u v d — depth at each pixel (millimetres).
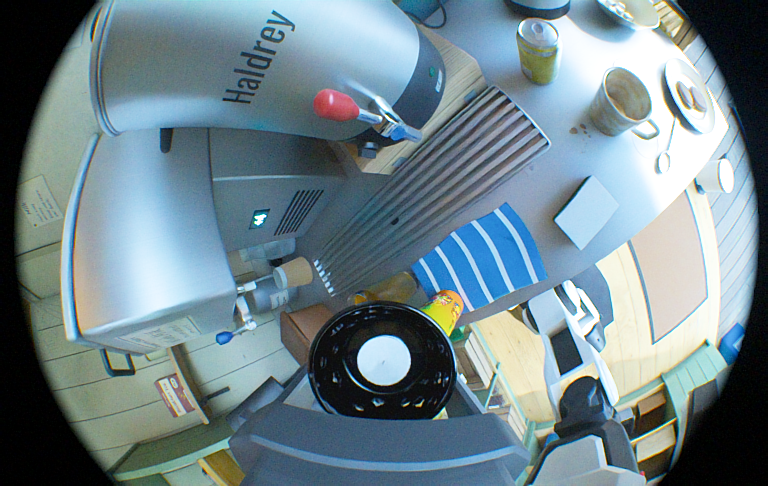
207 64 67
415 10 272
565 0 104
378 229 454
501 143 280
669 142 96
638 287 587
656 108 96
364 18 107
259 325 735
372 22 114
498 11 214
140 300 115
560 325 439
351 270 528
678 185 99
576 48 160
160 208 174
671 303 386
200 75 71
